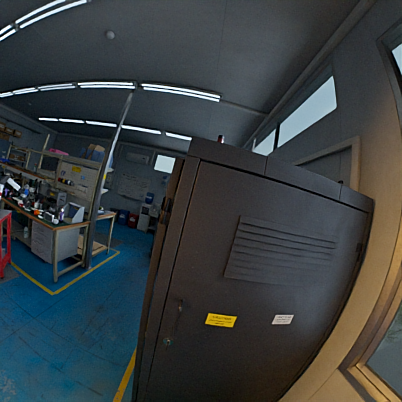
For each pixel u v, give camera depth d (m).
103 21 0.841
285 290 0.395
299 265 0.393
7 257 1.045
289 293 0.395
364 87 0.461
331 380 0.261
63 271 1.457
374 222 0.403
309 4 0.478
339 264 0.400
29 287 1.012
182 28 0.962
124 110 1.971
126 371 0.715
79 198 1.974
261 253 0.392
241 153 0.402
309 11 0.527
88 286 1.557
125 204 5.195
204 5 0.712
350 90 0.562
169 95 2.129
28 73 1.416
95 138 5.181
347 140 0.583
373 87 0.406
